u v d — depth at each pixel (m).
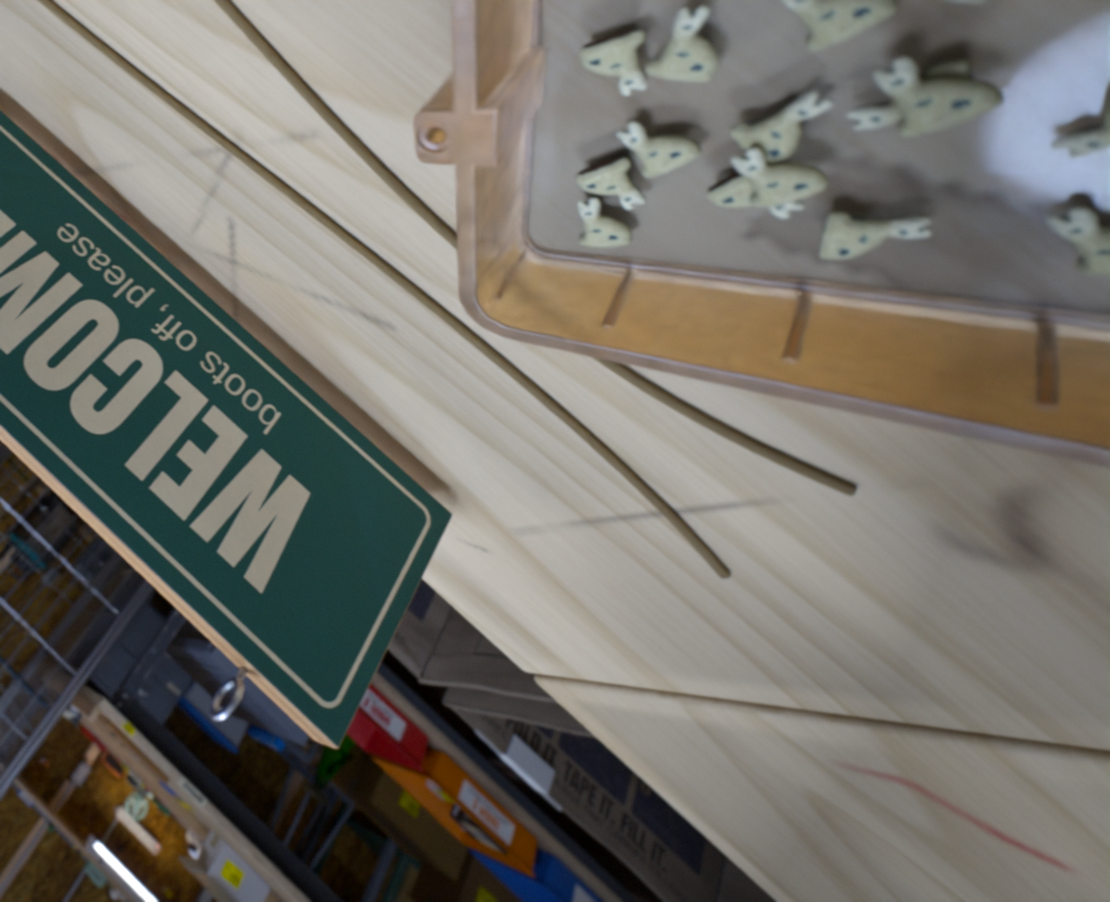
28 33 0.260
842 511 0.171
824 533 0.178
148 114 0.245
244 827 1.686
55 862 3.629
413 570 0.253
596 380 0.194
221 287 0.287
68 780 3.804
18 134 0.288
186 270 0.296
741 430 0.175
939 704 0.190
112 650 3.467
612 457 0.206
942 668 0.182
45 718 1.679
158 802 3.321
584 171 0.152
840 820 0.251
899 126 0.108
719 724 0.260
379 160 0.193
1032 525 0.145
